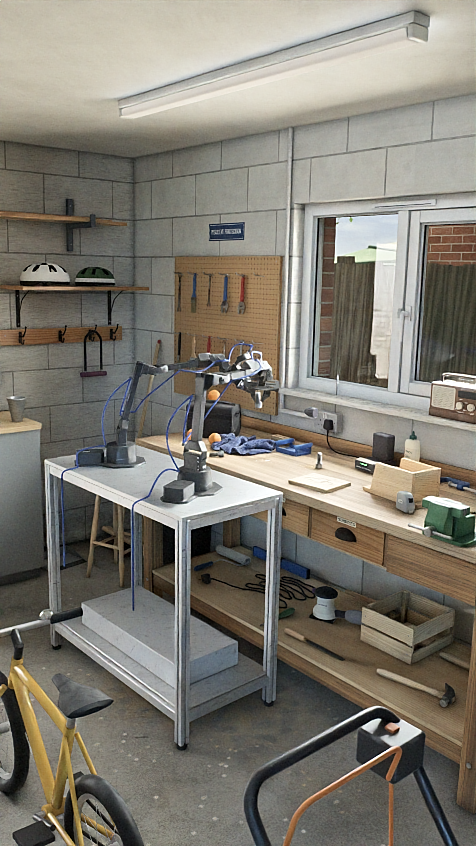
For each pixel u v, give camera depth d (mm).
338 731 1244
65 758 2006
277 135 3601
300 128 3480
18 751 2298
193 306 4183
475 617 2312
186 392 4381
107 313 4637
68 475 3091
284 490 2876
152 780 2532
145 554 3793
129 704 2980
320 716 2929
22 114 3343
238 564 3798
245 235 3860
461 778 2421
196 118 3358
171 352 4490
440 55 2313
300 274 3667
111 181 4504
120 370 4767
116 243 4597
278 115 3255
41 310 4351
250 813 1095
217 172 3976
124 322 4727
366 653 2974
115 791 1889
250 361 2995
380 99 2912
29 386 4381
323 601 3237
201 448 2777
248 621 3227
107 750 2686
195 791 2483
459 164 2864
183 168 4199
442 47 2232
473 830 2329
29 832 1983
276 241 3689
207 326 4157
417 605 3174
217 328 4090
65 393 4541
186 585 2580
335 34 2135
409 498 2590
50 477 3226
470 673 2349
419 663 2904
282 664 3318
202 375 2800
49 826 2018
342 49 2123
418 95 2830
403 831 2320
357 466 3172
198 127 3565
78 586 4089
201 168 4076
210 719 2892
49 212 4282
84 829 2297
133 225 4653
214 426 3680
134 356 4814
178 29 2129
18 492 3971
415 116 2991
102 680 3151
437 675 2818
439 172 2936
